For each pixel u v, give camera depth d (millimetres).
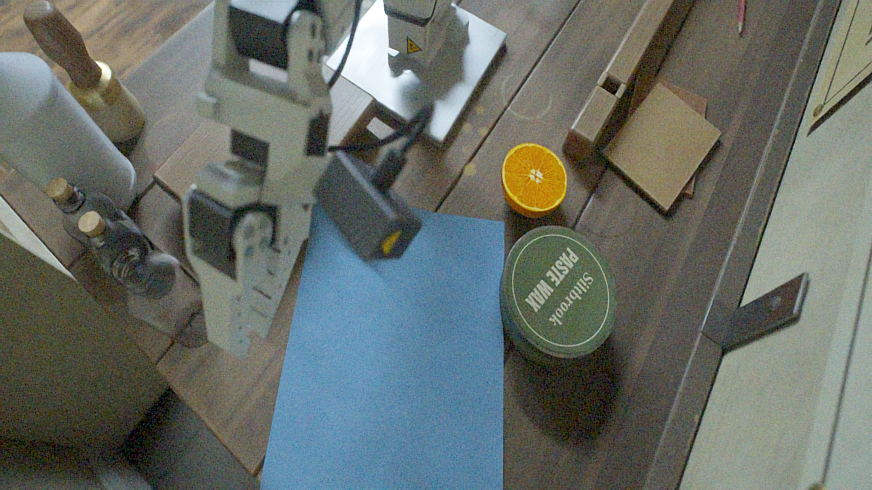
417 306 419
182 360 392
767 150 395
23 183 451
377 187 203
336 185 199
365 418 379
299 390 385
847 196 283
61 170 360
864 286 222
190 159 427
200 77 512
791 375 245
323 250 435
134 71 511
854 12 417
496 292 416
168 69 514
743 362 296
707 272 375
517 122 508
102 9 1740
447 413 384
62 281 788
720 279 345
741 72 554
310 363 395
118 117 453
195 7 1767
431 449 373
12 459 816
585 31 568
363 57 518
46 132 336
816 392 221
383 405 384
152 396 1181
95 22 1713
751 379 278
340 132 447
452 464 369
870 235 237
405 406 385
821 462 192
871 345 199
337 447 370
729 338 319
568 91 529
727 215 400
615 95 488
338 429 375
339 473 363
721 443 273
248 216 216
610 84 504
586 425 387
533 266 395
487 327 413
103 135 397
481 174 479
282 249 262
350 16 241
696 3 598
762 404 255
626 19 580
